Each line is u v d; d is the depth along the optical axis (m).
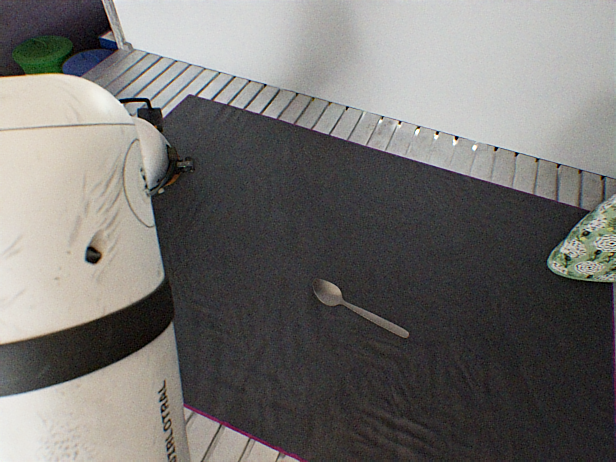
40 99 0.162
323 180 0.938
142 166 0.203
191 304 0.741
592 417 0.640
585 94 0.861
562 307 0.755
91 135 0.169
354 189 0.923
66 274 0.164
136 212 0.191
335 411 0.636
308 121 1.068
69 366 0.168
